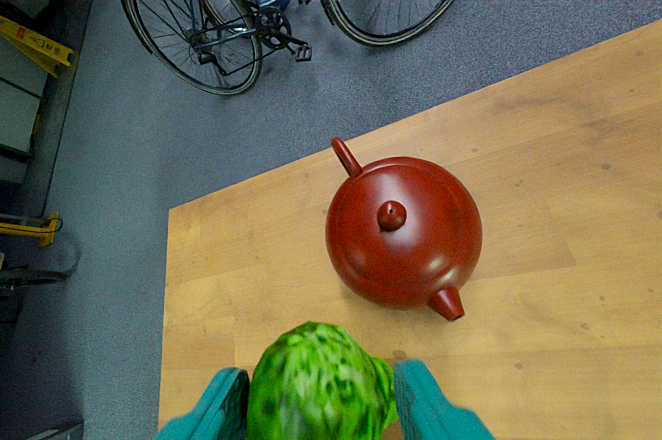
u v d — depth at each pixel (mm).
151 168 1724
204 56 1791
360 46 1217
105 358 1441
